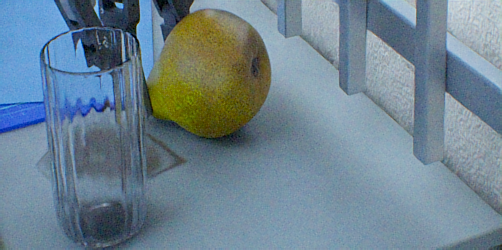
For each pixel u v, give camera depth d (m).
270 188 0.868
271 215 0.839
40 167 0.903
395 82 0.966
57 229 0.834
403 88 0.956
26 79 1.014
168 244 0.814
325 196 0.857
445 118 0.906
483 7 0.838
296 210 0.843
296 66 1.027
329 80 1.003
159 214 0.845
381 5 0.873
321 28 1.071
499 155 0.849
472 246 0.812
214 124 0.901
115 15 0.909
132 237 0.823
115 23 0.910
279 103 0.973
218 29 0.892
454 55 0.797
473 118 0.871
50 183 0.884
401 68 0.954
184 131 0.941
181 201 0.858
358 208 0.843
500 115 0.758
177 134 0.937
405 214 0.834
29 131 0.949
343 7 0.892
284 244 0.810
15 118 0.961
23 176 0.893
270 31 1.086
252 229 0.826
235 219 0.837
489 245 0.819
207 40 0.889
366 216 0.834
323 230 0.822
